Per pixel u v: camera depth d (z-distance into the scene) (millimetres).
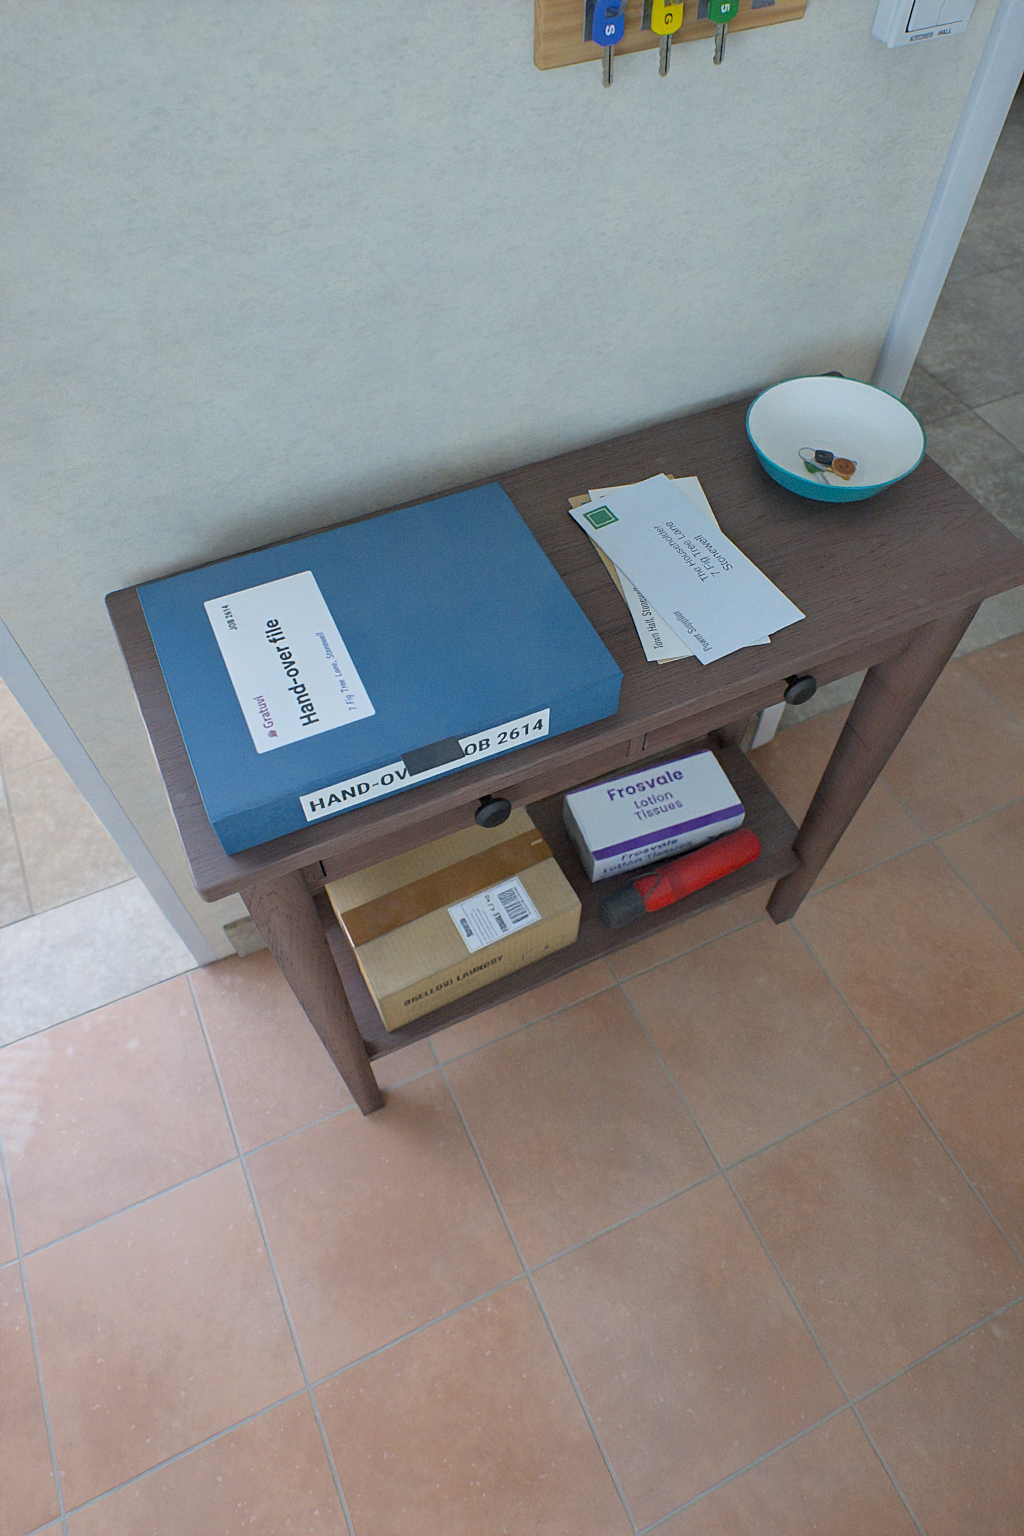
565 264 857
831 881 1613
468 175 761
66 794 1702
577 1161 1367
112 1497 1154
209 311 754
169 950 1541
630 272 893
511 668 765
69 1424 1194
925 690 1076
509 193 786
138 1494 1156
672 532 922
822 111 852
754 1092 1421
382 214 755
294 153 695
